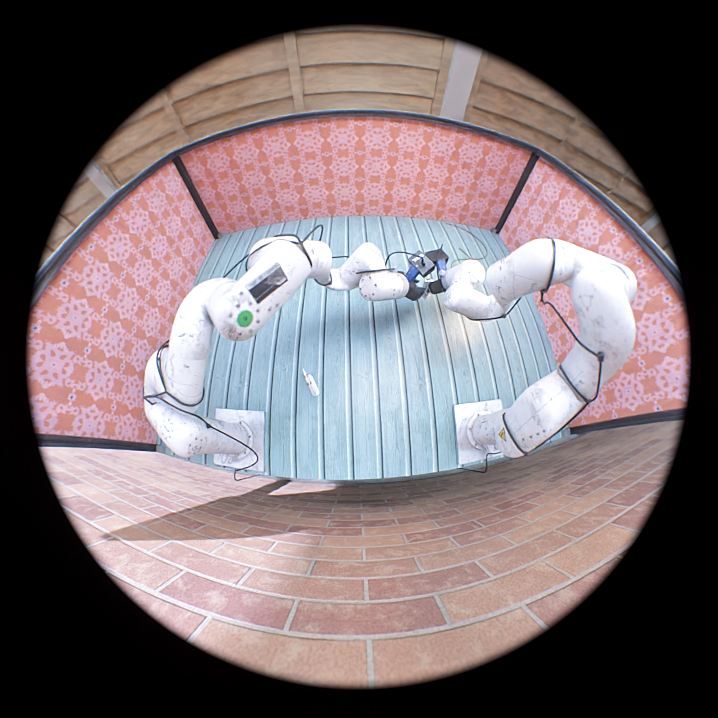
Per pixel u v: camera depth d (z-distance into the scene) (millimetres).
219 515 491
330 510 728
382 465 596
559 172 456
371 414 654
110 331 407
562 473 611
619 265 159
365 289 525
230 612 143
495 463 1328
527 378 689
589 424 482
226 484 915
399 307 793
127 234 412
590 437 1093
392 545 412
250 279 274
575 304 192
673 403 222
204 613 129
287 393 676
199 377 324
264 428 623
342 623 155
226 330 277
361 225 983
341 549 398
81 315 302
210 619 123
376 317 777
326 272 441
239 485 956
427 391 679
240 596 179
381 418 649
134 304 505
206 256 942
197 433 348
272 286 297
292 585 234
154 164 405
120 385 445
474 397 669
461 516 534
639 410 310
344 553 377
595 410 478
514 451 321
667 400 237
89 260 301
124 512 287
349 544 428
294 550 373
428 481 1200
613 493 288
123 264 426
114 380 421
